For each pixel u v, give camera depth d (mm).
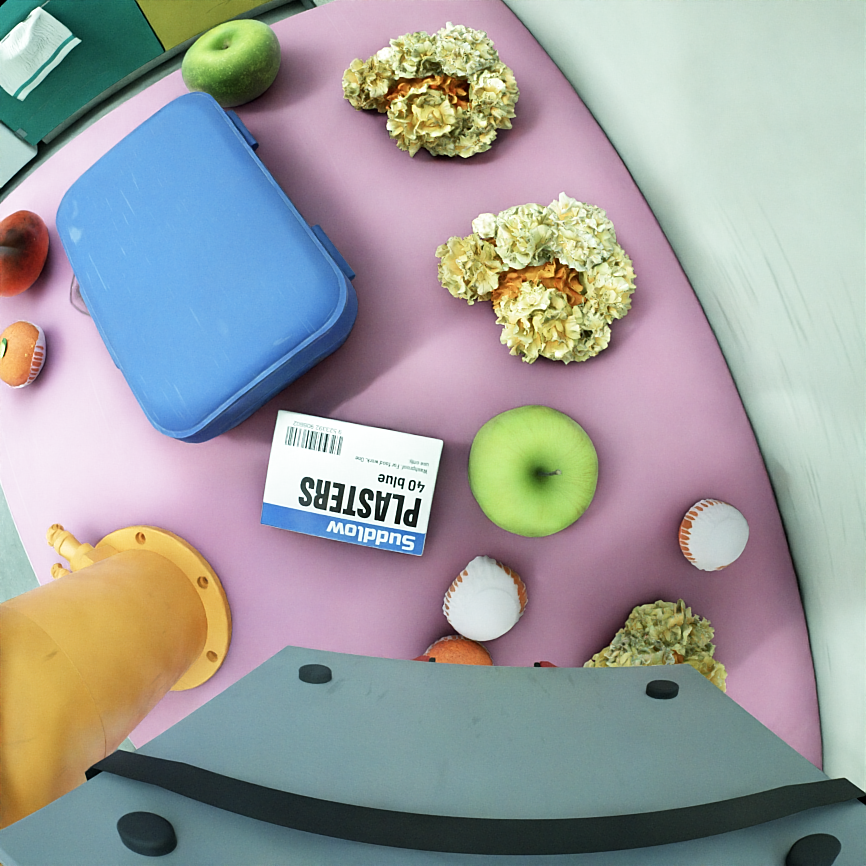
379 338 322
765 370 308
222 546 316
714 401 343
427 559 328
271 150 312
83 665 166
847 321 214
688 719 67
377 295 322
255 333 243
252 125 310
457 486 328
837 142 158
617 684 85
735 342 327
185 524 313
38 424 300
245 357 243
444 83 295
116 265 235
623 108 299
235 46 245
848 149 154
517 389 330
